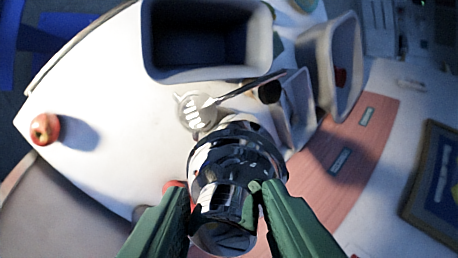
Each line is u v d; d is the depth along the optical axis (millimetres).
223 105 412
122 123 295
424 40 1684
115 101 274
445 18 929
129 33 244
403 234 207
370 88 593
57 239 146
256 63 282
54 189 213
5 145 469
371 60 729
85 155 264
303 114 561
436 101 340
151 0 151
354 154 435
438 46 1428
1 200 69
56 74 187
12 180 107
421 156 284
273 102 349
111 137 289
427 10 1223
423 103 380
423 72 457
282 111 437
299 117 591
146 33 163
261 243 380
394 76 557
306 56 440
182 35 297
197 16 238
